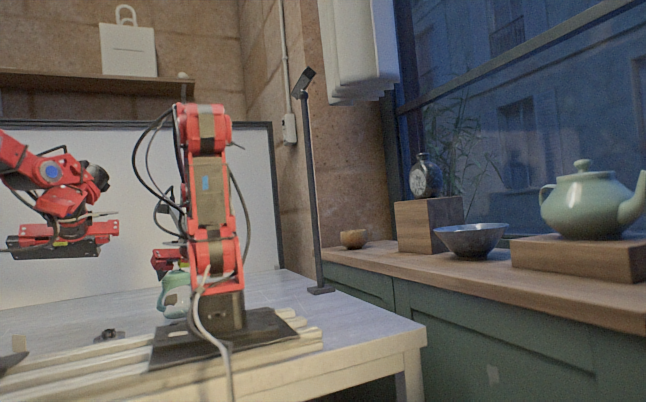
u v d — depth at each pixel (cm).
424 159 99.6
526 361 53.3
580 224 56.3
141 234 127.4
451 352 68.2
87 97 208.6
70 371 50.1
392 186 143.6
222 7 242.2
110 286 122.7
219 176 59.8
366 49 109.6
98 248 82.9
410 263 81.9
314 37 139.5
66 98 204.5
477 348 62.0
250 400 52.0
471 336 63.1
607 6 71.8
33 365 54.3
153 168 130.3
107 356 53.5
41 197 61.5
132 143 128.2
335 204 138.2
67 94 204.8
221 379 49.7
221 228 59.8
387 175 146.3
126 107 216.0
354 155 142.7
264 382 51.9
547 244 60.0
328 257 116.4
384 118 145.4
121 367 52.9
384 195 146.7
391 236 146.7
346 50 109.5
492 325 58.1
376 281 91.4
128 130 128.0
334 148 139.6
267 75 189.2
